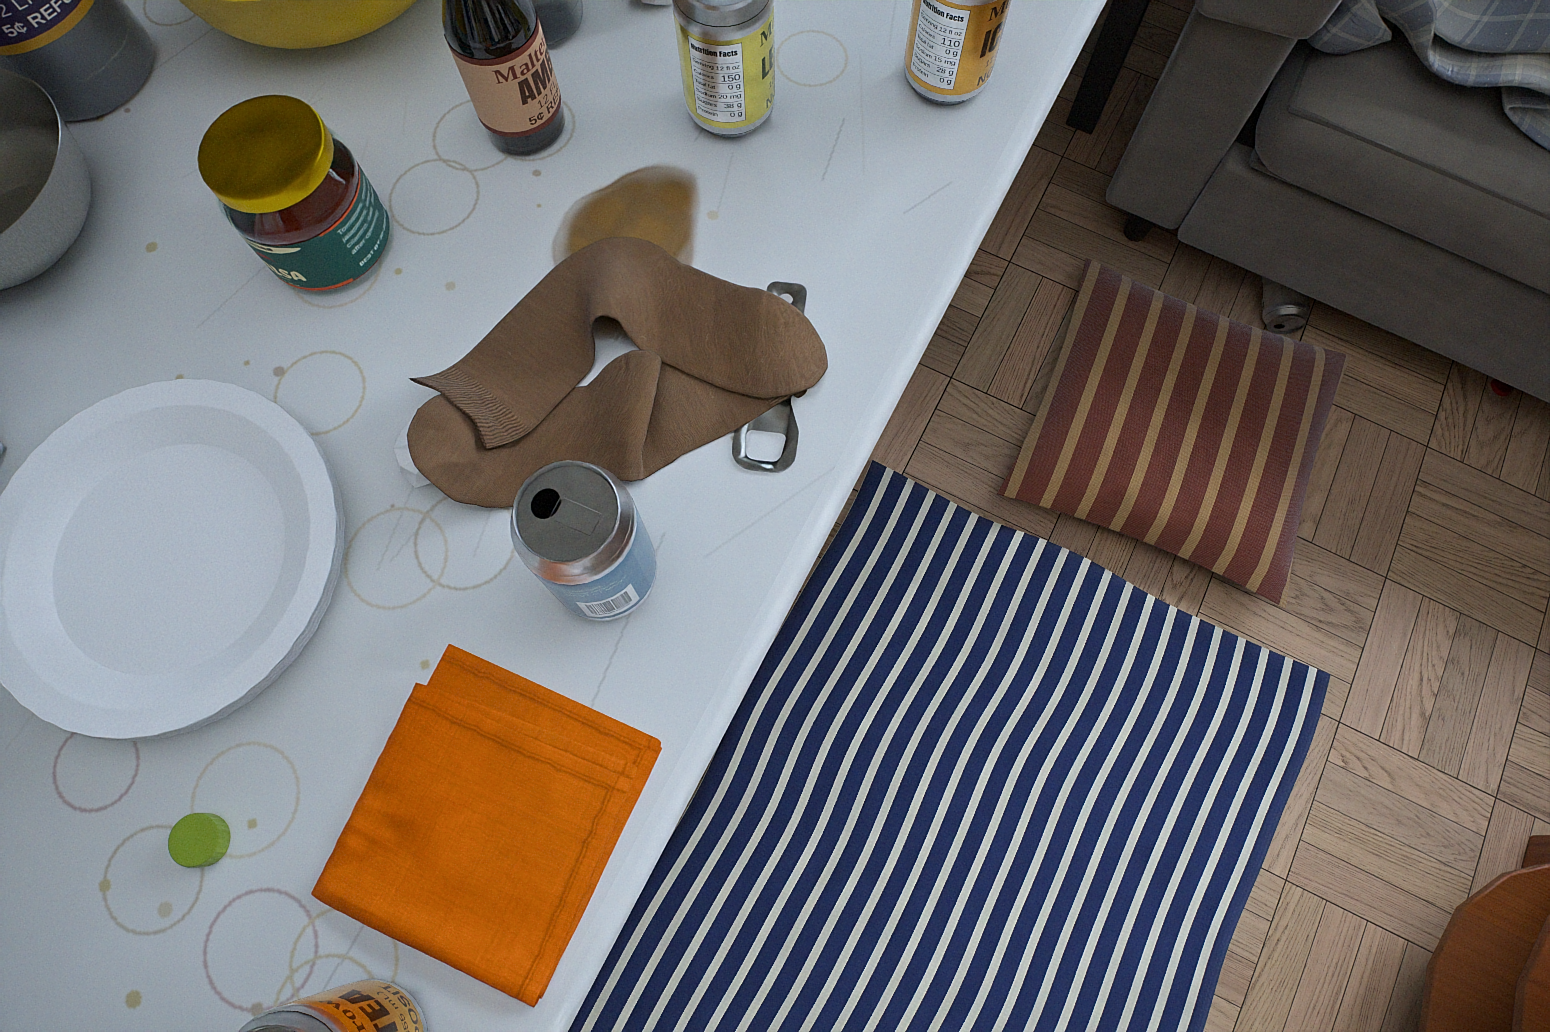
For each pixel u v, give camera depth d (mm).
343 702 581
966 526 1379
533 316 660
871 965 1205
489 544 612
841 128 709
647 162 701
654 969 1201
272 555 597
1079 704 1304
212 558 597
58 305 669
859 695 1308
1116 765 1279
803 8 746
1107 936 1211
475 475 602
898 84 722
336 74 730
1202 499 1308
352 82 727
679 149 705
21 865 552
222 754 572
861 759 1284
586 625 595
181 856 540
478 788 561
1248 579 1308
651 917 1220
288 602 575
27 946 538
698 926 1217
